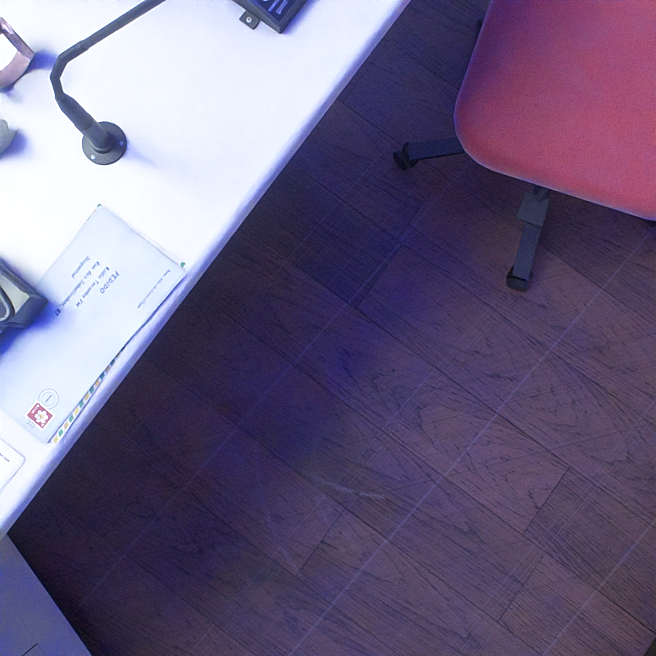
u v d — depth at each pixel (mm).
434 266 1473
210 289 1470
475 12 1519
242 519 1430
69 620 1409
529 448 1440
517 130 1011
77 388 692
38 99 720
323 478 1436
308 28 726
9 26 664
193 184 712
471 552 1423
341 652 1407
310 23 726
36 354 695
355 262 1474
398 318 1463
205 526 1429
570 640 1407
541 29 1020
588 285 1468
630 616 1411
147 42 725
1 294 648
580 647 1406
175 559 1423
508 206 1483
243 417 1447
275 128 717
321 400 1450
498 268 1472
